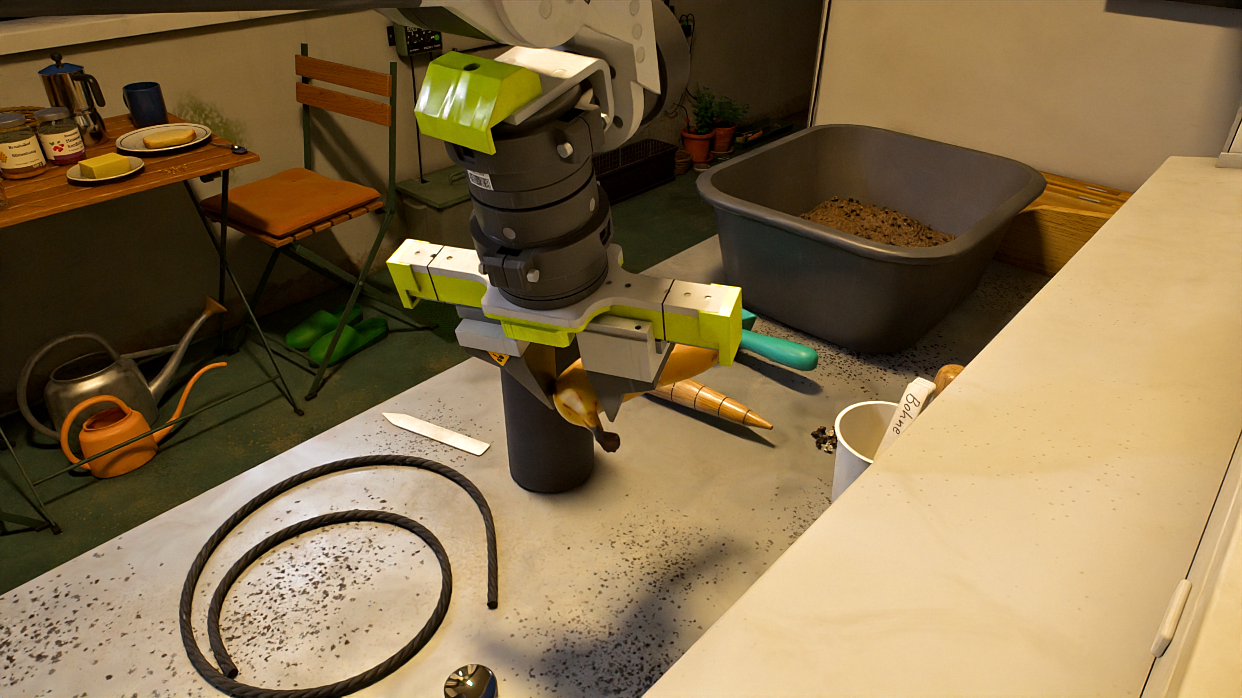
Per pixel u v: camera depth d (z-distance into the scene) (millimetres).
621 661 521
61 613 547
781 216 797
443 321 2560
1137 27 1532
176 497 1866
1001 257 1028
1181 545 352
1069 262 662
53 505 1838
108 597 559
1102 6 1558
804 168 1044
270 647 526
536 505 644
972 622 330
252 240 2474
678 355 496
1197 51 1483
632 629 542
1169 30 1500
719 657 332
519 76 299
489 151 301
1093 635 315
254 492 652
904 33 1840
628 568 588
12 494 1867
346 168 2625
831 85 2015
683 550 604
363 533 615
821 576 367
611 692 501
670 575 583
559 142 312
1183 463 404
